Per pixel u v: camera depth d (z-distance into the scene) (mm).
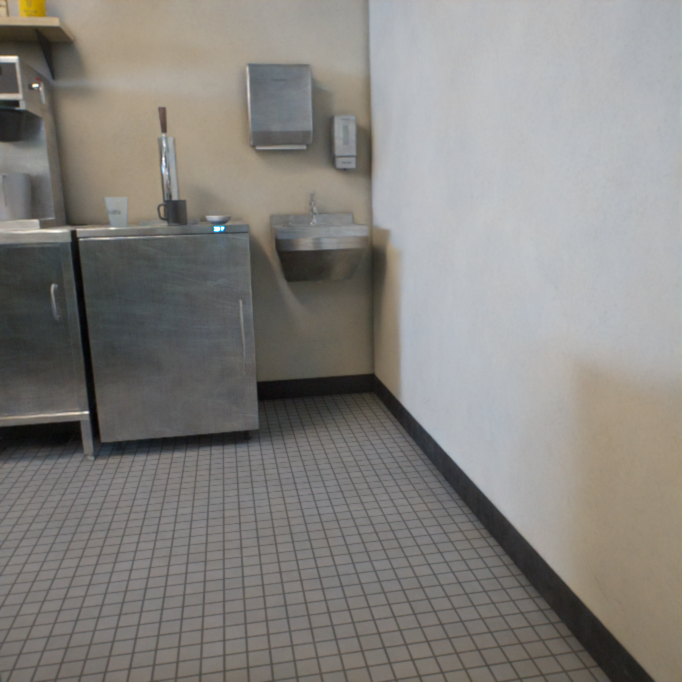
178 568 1752
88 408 2482
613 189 1198
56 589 1669
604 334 1256
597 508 1319
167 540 1901
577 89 1296
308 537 1898
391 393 2969
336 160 3009
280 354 3219
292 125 2878
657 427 1115
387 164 2799
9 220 2501
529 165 1517
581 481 1374
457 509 2046
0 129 2428
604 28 1194
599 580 1329
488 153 1743
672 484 1086
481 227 1822
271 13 2890
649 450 1141
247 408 2582
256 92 2823
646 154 1099
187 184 2975
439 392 2286
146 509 2101
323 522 1985
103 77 2821
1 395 2438
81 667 1382
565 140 1353
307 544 1859
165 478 2339
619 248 1191
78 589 1667
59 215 2772
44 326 2415
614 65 1172
